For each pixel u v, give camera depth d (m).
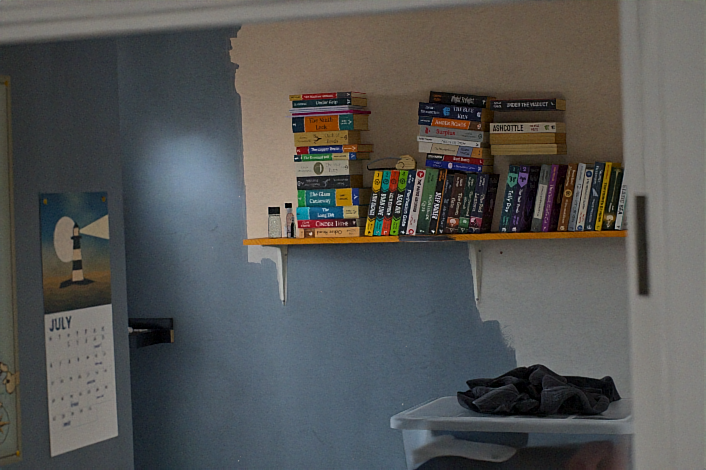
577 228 4.556
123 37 5.254
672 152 1.091
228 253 5.148
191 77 5.169
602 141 4.683
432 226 4.712
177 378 5.237
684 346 1.094
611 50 4.661
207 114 5.154
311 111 4.839
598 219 4.530
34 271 2.484
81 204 2.617
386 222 4.762
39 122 2.507
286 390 5.094
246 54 5.093
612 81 4.664
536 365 3.889
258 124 5.089
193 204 5.187
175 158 5.204
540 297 4.773
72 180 2.595
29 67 2.484
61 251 2.557
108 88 2.710
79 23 1.310
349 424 5.019
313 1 1.235
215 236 5.163
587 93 4.693
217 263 5.164
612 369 4.702
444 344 4.891
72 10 1.276
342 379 5.021
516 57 4.767
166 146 5.214
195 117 5.170
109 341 2.692
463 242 4.854
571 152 4.718
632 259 1.226
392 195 4.751
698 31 1.081
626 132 1.223
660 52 1.092
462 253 4.857
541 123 4.596
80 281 2.610
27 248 2.467
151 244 5.250
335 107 4.823
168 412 5.255
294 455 5.094
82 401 2.607
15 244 2.436
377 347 4.973
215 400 5.189
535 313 4.781
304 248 5.049
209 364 5.191
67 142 2.583
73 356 2.584
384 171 4.762
